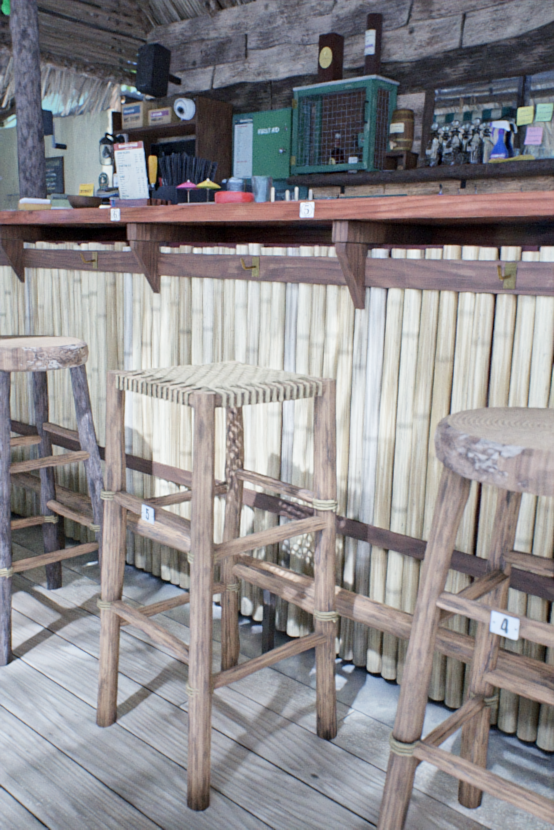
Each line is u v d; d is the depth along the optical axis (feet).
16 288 9.309
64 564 8.659
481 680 4.719
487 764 5.413
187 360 7.425
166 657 6.709
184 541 7.199
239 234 7.873
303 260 6.240
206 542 4.561
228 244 6.992
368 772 5.284
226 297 6.925
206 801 4.880
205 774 4.836
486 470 3.396
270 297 6.627
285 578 6.396
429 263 5.486
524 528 5.337
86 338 8.456
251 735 5.652
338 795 5.050
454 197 4.892
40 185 9.765
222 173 16.507
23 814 4.806
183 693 6.166
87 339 8.455
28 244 9.009
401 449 5.876
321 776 5.229
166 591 8.034
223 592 6.265
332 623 5.466
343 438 6.284
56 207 10.287
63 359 6.457
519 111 12.341
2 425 6.309
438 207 4.975
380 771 5.298
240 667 4.971
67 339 6.966
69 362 6.521
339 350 6.165
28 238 9.006
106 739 5.561
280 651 5.197
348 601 5.986
